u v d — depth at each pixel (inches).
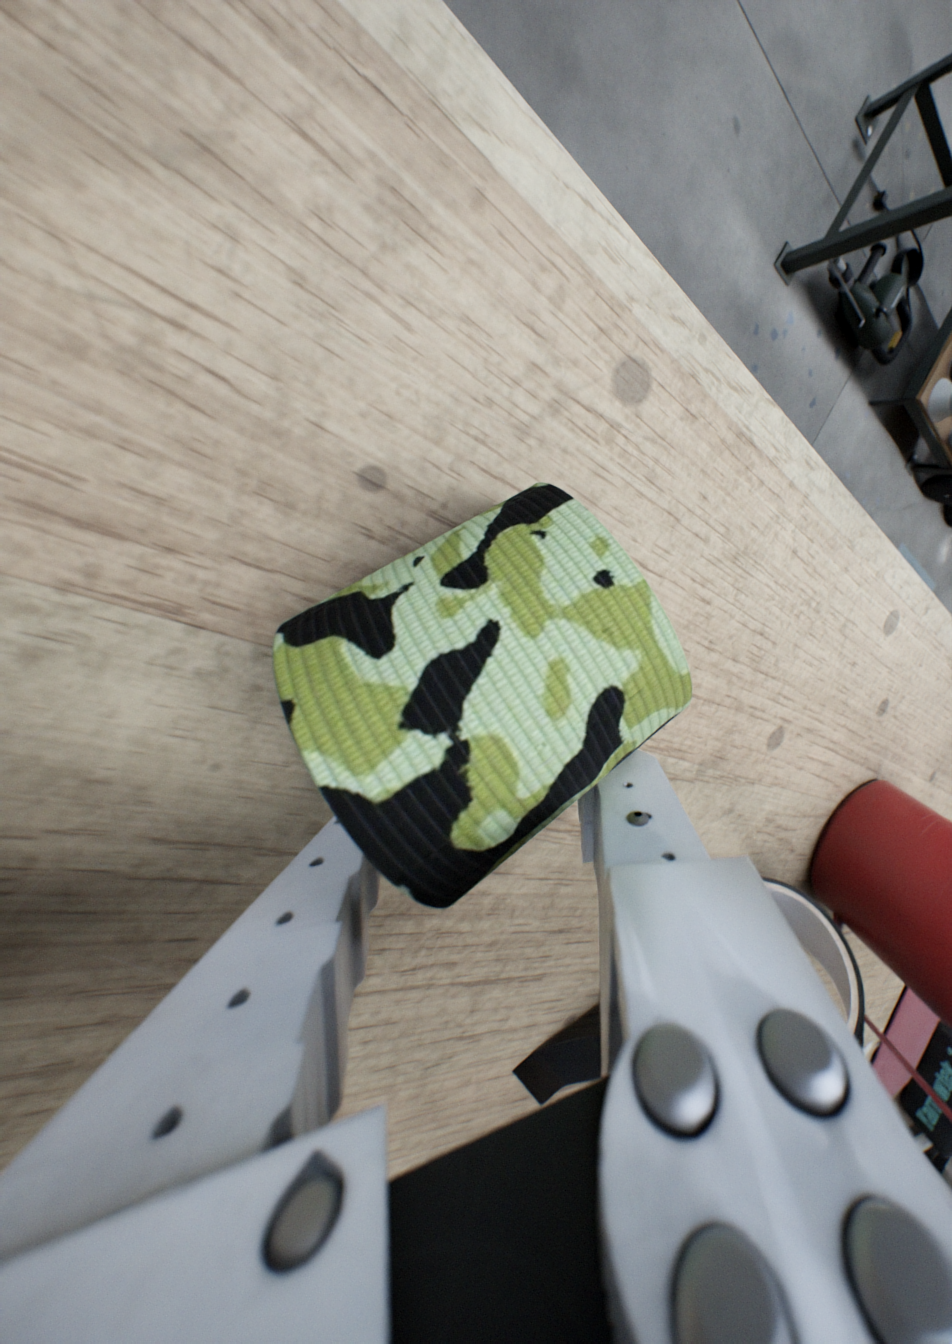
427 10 3.07
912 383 59.17
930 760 11.38
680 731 6.26
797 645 7.17
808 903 7.28
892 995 15.06
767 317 50.49
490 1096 6.17
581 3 34.01
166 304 2.80
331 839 2.79
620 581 2.59
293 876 2.48
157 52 2.54
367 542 3.70
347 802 2.04
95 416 2.77
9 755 2.95
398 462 3.67
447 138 3.30
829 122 48.11
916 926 7.60
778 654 6.97
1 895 3.10
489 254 3.62
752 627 6.48
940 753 11.62
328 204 3.06
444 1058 5.56
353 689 2.20
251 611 3.42
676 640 2.69
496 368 3.86
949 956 7.17
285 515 3.37
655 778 3.41
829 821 9.27
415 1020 5.19
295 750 3.82
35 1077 3.47
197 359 2.93
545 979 6.14
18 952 3.23
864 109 49.74
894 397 66.09
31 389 2.61
